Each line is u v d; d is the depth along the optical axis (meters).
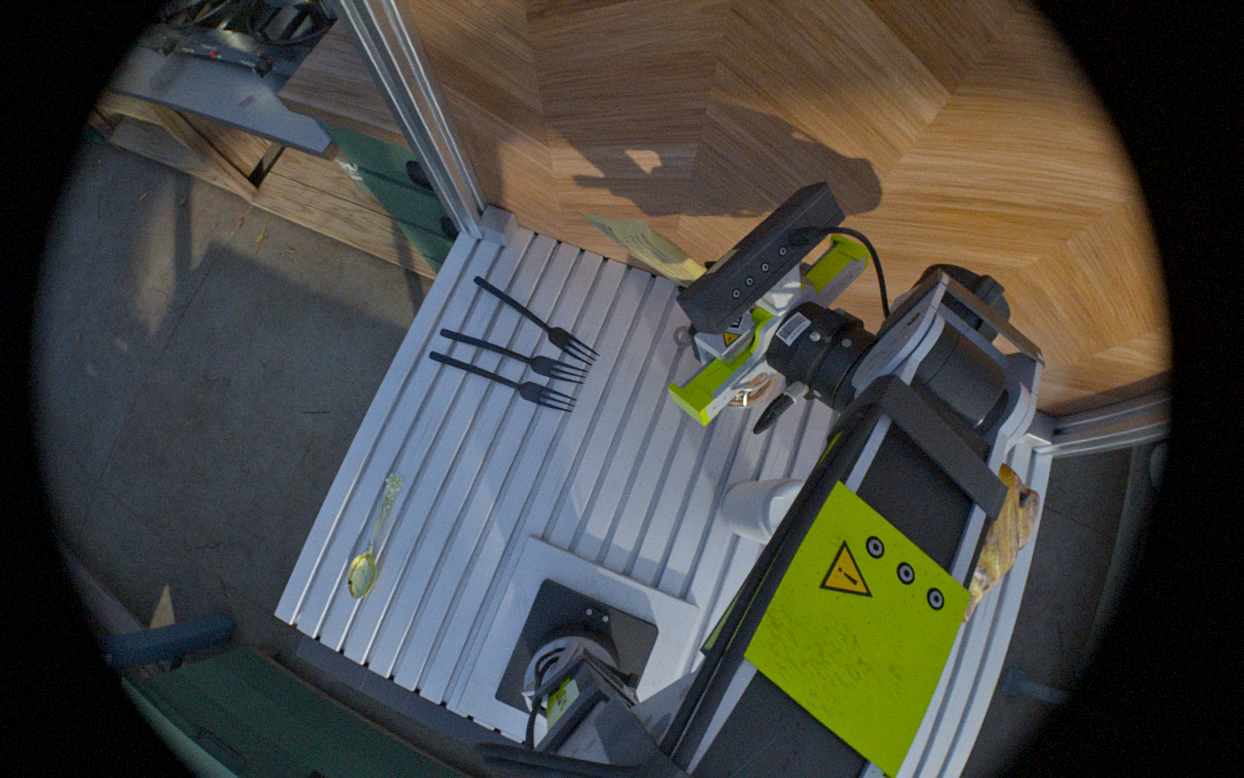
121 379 1.592
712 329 0.302
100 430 1.547
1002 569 0.439
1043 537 1.390
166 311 1.651
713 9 0.288
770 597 0.143
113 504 1.481
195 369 1.592
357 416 1.539
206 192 1.771
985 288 0.273
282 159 1.745
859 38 0.267
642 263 0.653
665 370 0.636
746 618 0.140
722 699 0.139
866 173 0.363
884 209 0.390
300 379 1.574
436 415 0.629
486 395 0.646
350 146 0.882
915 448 0.200
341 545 0.591
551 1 0.326
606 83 0.384
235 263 1.688
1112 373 0.435
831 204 0.314
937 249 0.404
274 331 1.618
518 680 0.524
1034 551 1.381
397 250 1.633
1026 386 0.227
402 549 0.589
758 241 0.301
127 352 1.617
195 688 0.996
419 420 0.640
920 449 0.200
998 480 0.194
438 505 0.613
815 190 0.309
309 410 1.548
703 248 0.560
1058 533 1.391
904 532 0.180
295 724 1.083
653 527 0.589
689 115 0.383
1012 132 0.274
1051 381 0.505
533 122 0.465
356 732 1.175
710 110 0.369
